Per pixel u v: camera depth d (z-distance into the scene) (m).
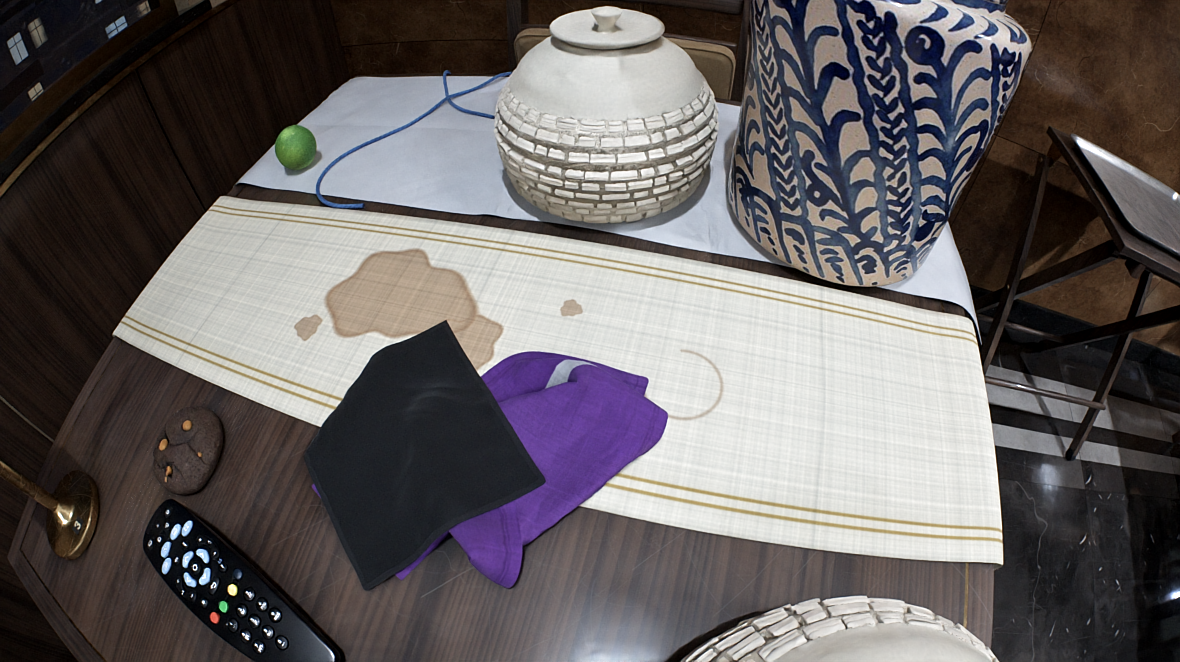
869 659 0.153
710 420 0.371
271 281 0.451
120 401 0.357
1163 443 1.095
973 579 0.288
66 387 0.599
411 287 0.445
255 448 0.343
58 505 0.253
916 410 0.374
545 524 0.314
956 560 0.296
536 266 0.460
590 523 0.325
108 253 0.674
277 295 0.439
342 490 0.323
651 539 0.319
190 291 0.444
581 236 0.486
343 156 0.576
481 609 0.288
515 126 0.421
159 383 0.373
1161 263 0.555
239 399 0.369
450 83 0.694
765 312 0.432
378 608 0.282
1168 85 0.637
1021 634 0.831
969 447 0.350
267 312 0.427
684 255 0.472
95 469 0.309
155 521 0.267
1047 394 1.017
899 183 0.343
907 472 0.343
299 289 0.444
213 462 0.323
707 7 0.689
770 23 0.323
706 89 0.444
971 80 0.261
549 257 0.466
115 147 0.626
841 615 0.191
